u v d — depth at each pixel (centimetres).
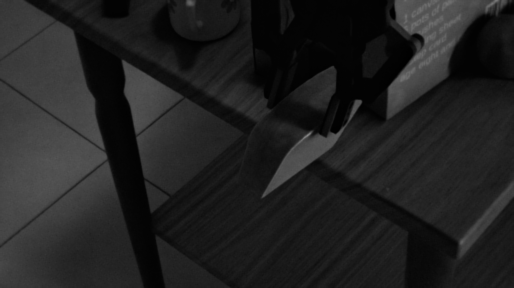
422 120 106.8
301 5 70.9
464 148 103.7
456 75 111.3
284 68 75.2
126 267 190.1
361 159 103.5
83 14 122.7
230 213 166.8
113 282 187.9
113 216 199.0
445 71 109.9
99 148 212.3
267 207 167.2
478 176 100.9
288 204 167.3
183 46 117.3
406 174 101.7
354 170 102.5
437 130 105.7
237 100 110.6
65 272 190.1
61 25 241.2
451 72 111.0
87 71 139.3
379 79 71.1
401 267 157.1
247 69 113.9
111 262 191.1
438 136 105.1
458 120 106.5
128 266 190.3
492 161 102.2
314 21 71.9
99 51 136.0
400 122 106.8
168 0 115.6
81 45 135.7
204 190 170.6
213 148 210.1
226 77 113.2
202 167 206.6
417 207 98.7
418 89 107.9
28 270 190.9
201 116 216.8
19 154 212.3
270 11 74.1
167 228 165.4
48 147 213.2
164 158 209.0
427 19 101.4
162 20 120.9
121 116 146.2
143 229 165.5
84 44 135.2
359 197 102.4
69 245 194.5
